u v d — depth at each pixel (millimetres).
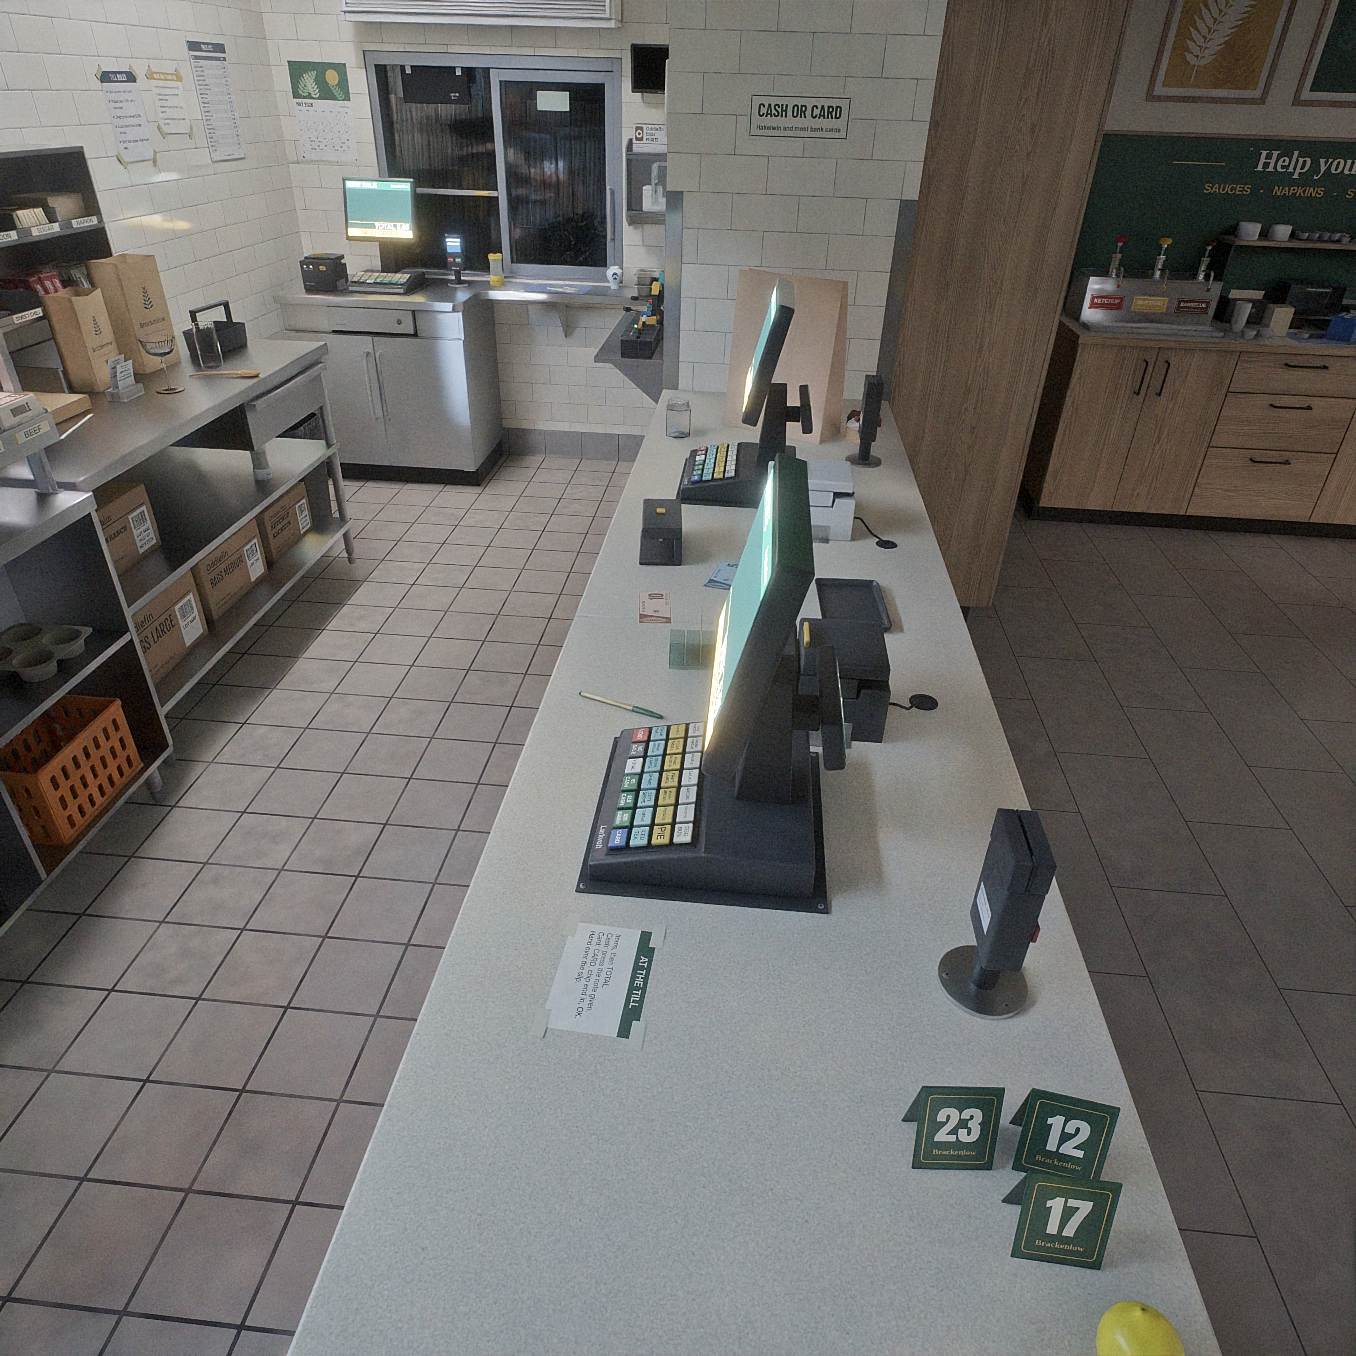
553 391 5005
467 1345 739
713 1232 817
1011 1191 820
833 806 1310
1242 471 4298
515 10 3928
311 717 3019
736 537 2088
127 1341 1522
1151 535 4475
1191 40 3943
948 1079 951
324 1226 1683
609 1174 858
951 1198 848
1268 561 4255
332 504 4530
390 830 2575
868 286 2880
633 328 3286
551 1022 995
